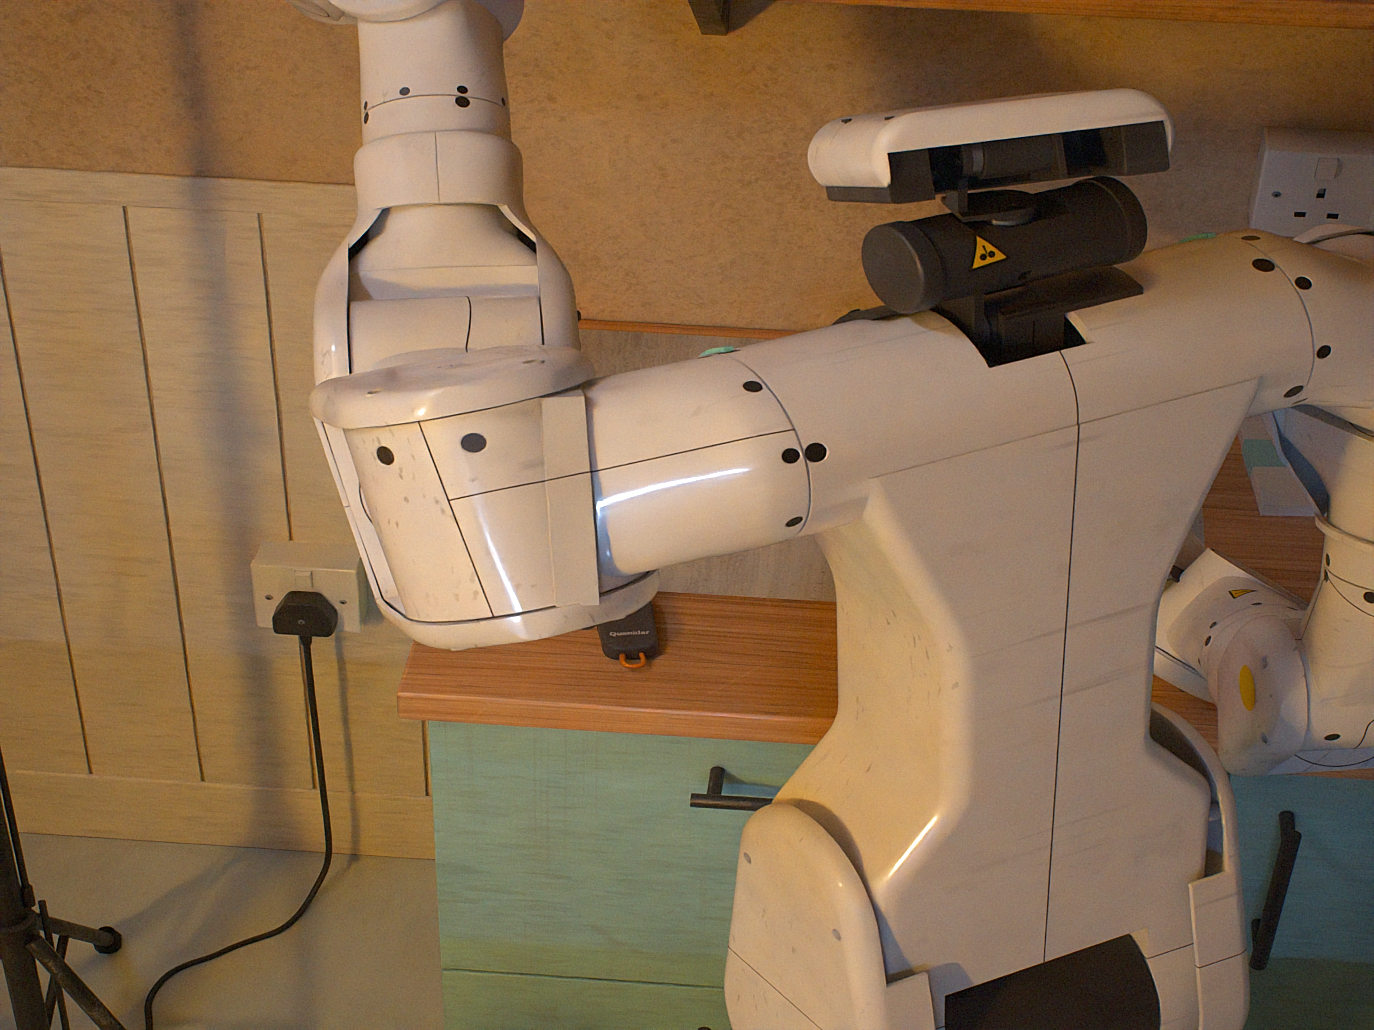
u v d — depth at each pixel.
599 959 2.129
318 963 2.683
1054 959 1.505
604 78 2.163
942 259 1.232
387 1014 2.629
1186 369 1.293
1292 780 1.933
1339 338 1.326
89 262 2.324
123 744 2.729
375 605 2.571
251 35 2.163
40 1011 2.394
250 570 2.553
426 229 1.539
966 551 1.289
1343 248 1.421
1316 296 1.319
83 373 2.407
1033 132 1.211
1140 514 1.328
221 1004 2.636
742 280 2.286
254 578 2.505
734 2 2.108
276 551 2.512
